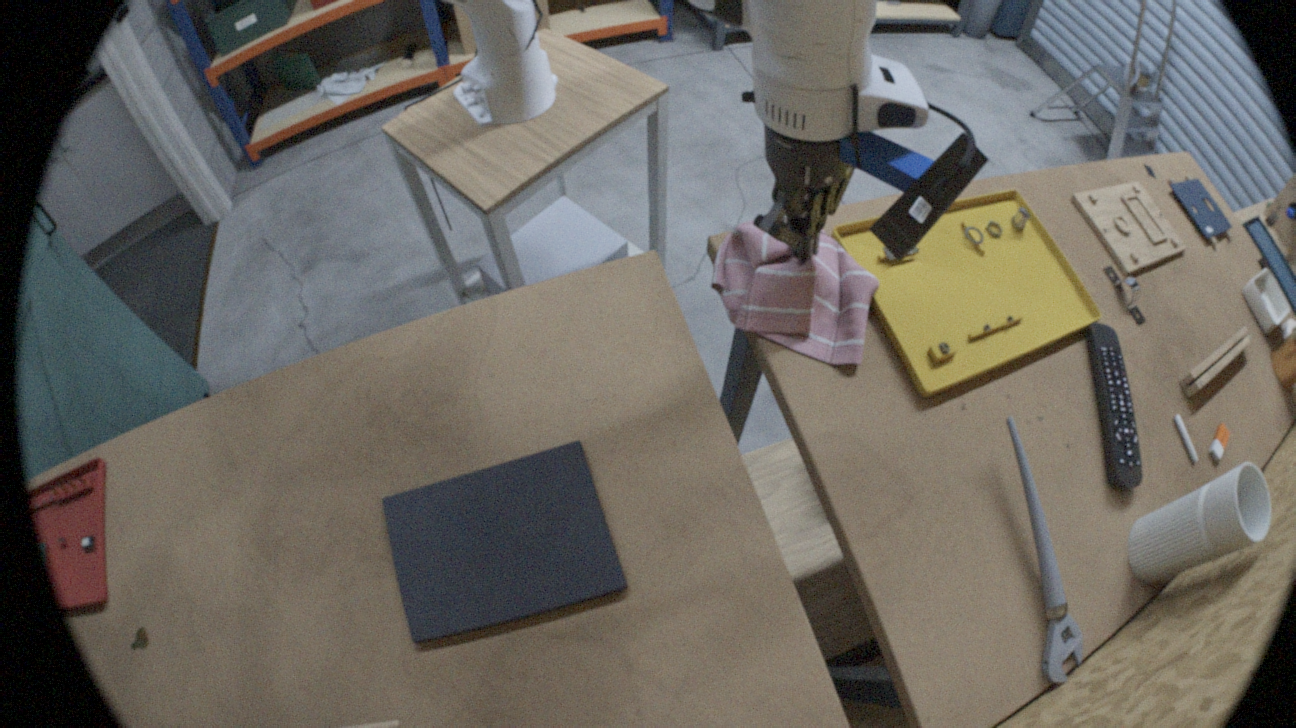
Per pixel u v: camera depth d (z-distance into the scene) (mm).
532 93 970
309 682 418
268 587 456
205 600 439
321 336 1621
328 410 548
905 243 359
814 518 1121
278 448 525
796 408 561
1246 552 352
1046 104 2130
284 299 1686
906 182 381
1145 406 565
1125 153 1838
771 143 432
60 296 789
